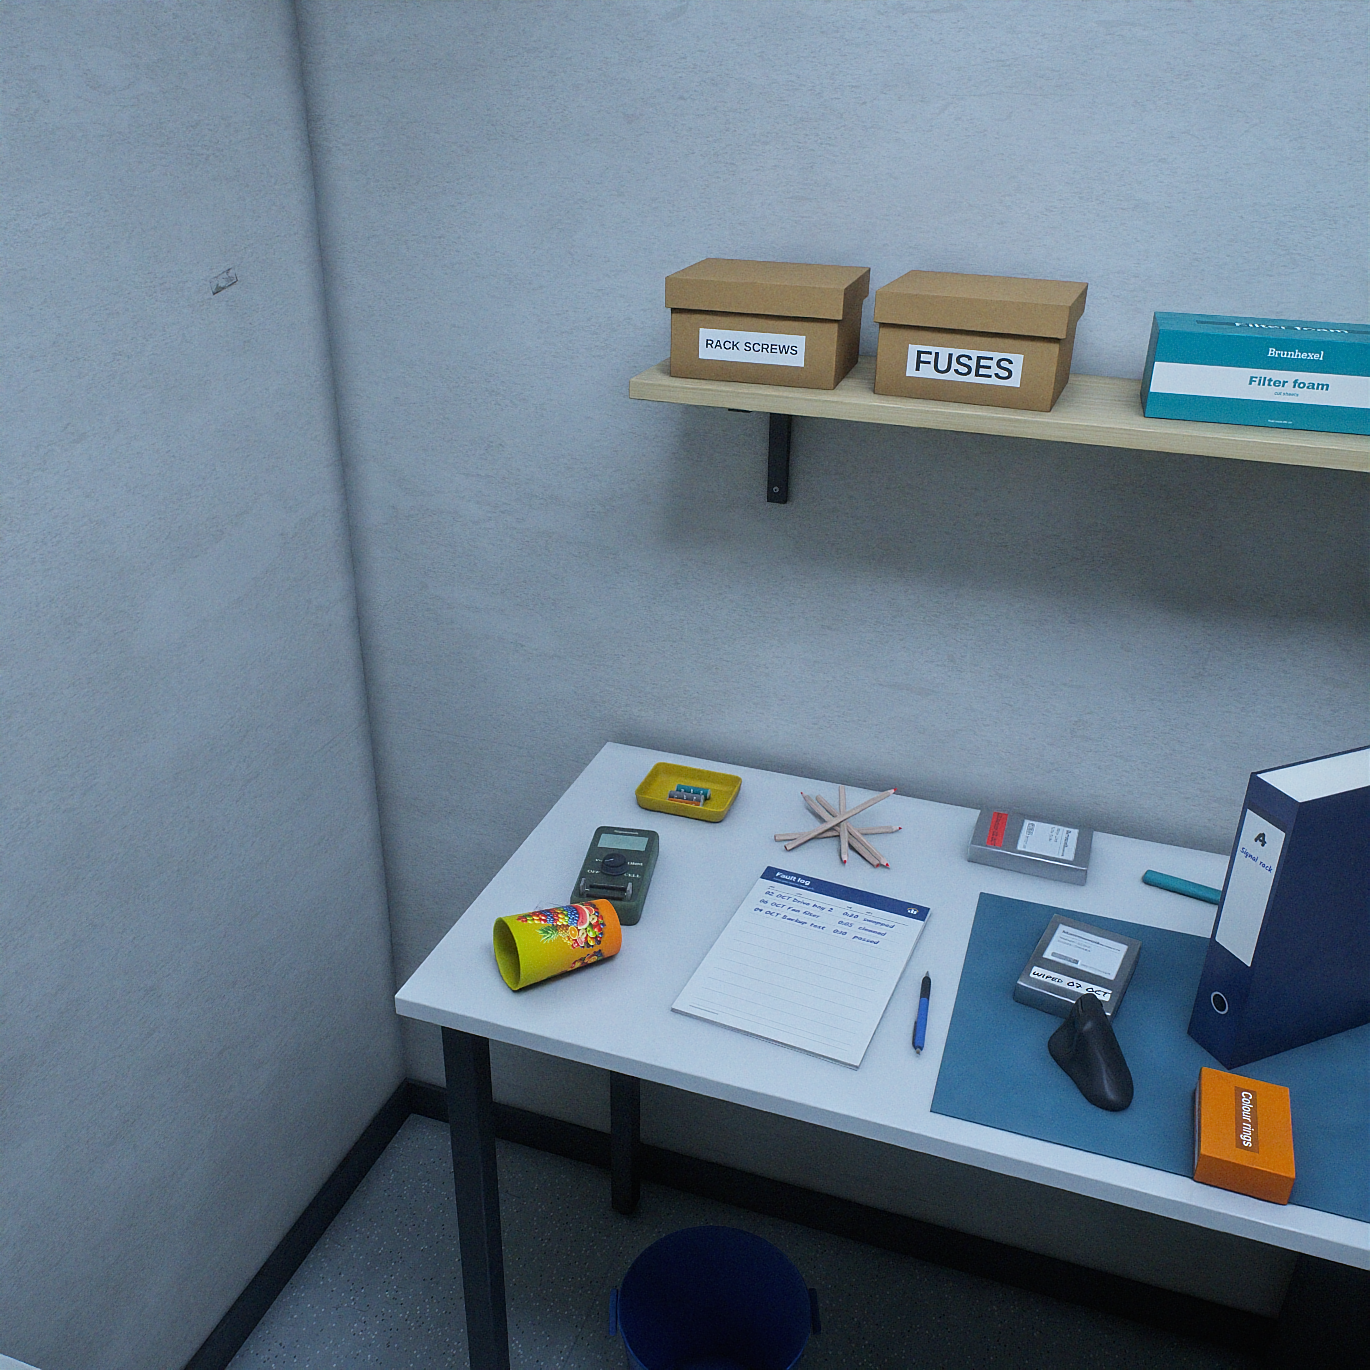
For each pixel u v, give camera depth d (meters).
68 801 1.467
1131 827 1.712
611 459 1.741
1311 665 1.547
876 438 1.608
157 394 1.500
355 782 2.066
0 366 1.283
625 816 1.722
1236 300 1.410
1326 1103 1.260
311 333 1.765
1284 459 1.239
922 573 1.661
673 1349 1.957
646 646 1.845
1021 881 1.600
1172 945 1.484
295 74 1.646
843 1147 2.120
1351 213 1.341
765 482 1.681
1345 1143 1.213
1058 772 1.714
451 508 1.857
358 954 2.165
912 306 1.327
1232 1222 1.142
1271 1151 1.157
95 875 1.528
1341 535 1.475
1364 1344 1.493
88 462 1.415
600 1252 2.156
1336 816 1.189
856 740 1.795
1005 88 1.399
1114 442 1.284
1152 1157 1.193
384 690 2.040
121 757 1.539
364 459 1.872
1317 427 1.269
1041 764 1.717
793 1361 1.708
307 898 1.984
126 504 1.480
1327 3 1.275
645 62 1.512
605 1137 2.283
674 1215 2.228
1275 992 1.272
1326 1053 1.324
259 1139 1.963
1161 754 1.656
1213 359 1.270
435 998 1.381
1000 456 1.566
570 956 1.389
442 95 1.609
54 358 1.347
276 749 1.842
